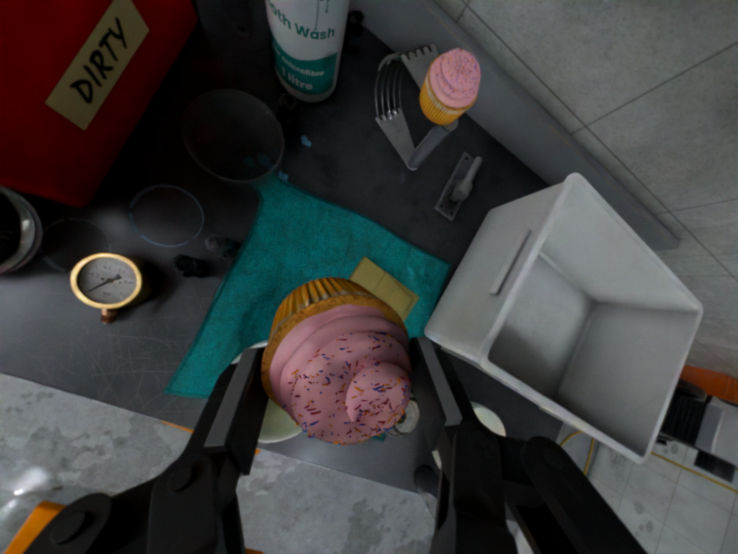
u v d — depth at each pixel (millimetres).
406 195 406
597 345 493
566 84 346
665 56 280
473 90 253
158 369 313
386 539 1381
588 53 307
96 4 212
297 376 82
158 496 56
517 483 66
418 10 330
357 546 1333
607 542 53
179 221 316
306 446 368
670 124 334
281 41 274
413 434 419
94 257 269
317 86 327
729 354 812
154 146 307
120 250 299
